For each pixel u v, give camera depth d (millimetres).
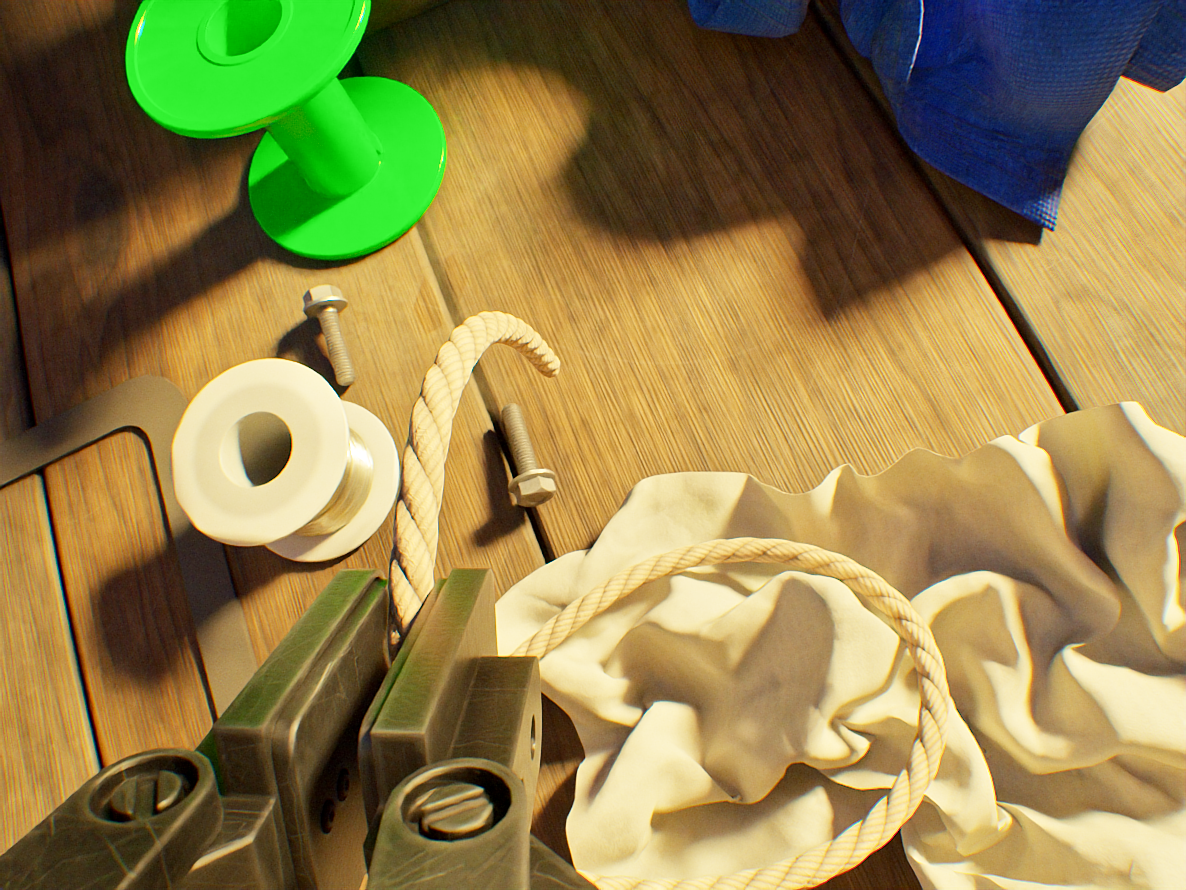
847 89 247
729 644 189
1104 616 178
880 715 182
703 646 189
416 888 57
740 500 216
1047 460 178
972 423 215
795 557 197
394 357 246
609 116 256
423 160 257
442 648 87
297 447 201
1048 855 163
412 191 254
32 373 265
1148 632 178
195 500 201
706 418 226
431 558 107
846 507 203
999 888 158
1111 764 174
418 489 107
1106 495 178
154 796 69
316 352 250
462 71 270
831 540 203
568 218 249
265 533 196
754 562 213
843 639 173
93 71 297
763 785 180
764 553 200
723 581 209
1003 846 172
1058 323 219
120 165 282
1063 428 189
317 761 81
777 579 188
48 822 63
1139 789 171
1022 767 180
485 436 235
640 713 202
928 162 224
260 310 257
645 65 260
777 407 224
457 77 269
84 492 250
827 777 191
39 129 294
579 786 194
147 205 275
